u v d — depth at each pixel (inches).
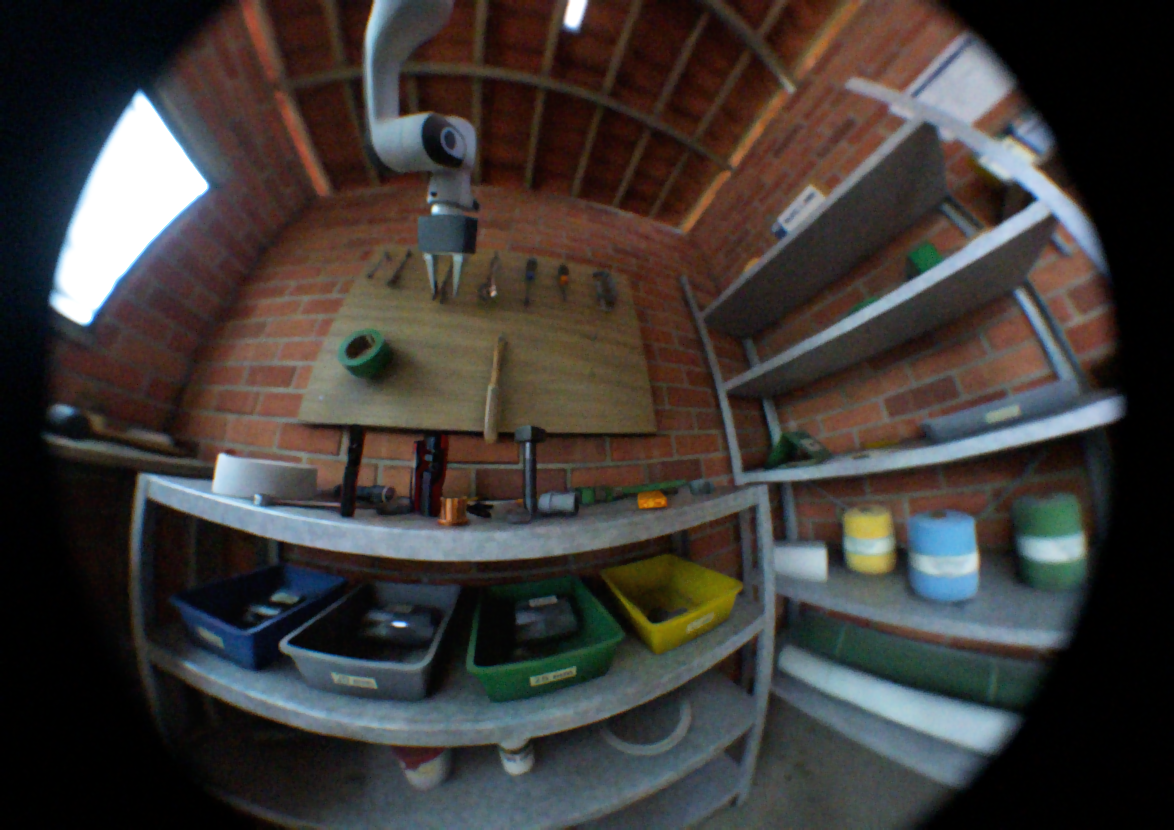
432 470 10.09
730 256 39.60
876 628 10.26
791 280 22.44
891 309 9.40
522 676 6.38
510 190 33.95
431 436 10.21
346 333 16.26
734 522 24.70
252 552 7.73
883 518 11.77
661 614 11.16
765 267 21.29
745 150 30.97
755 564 23.55
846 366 20.23
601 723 8.42
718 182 40.27
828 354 17.50
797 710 9.16
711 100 22.13
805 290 23.62
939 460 6.11
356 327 16.80
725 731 6.29
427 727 3.66
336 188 23.77
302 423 13.43
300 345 14.87
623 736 7.59
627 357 25.79
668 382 28.25
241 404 10.57
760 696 7.31
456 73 13.68
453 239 13.97
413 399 17.01
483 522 9.30
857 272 17.39
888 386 15.46
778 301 26.76
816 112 13.01
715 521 23.65
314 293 16.75
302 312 15.68
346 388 15.03
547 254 29.64
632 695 6.42
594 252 33.23
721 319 32.27
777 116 19.38
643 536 9.48
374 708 3.56
